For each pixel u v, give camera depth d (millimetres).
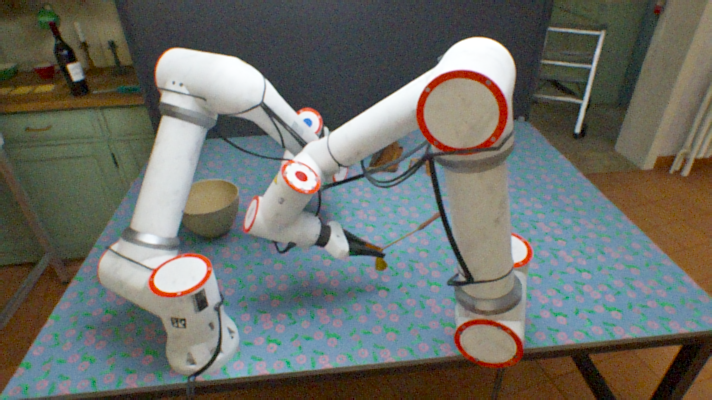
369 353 936
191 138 903
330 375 940
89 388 880
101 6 2094
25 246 2239
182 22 1568
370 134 809
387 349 944
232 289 1101
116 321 1023
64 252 2302
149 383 887
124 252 882
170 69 887
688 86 2742
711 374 1730
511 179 1512
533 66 1784
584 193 1431
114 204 2173
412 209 1375
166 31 1579
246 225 906
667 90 2774
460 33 1688
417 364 949
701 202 2706
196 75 856
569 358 1803
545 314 1015
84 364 927
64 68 1812
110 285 900
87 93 1900
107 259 902
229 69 844
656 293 1063
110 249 903
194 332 855
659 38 2797
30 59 2183
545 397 1663
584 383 1708
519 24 1692
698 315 1004
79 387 883
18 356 1863
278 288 1101
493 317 734
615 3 3564
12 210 2120
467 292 751
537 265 1153
